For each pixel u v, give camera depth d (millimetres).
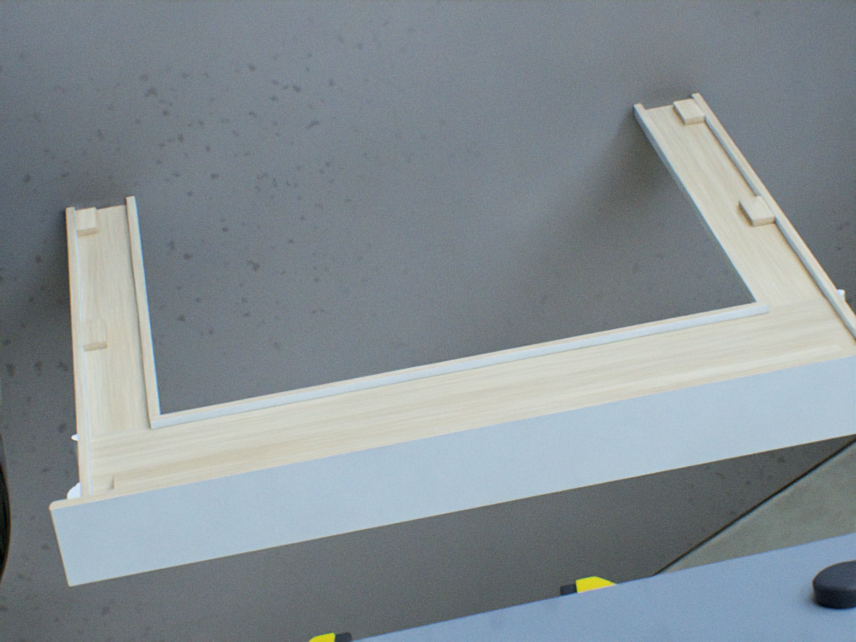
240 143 461
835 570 189
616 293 489
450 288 483
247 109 458
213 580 507
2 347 473
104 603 505
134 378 399
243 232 470
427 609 519
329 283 478
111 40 447
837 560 196
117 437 382
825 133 480
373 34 454
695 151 451
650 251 486
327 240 473
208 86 454
